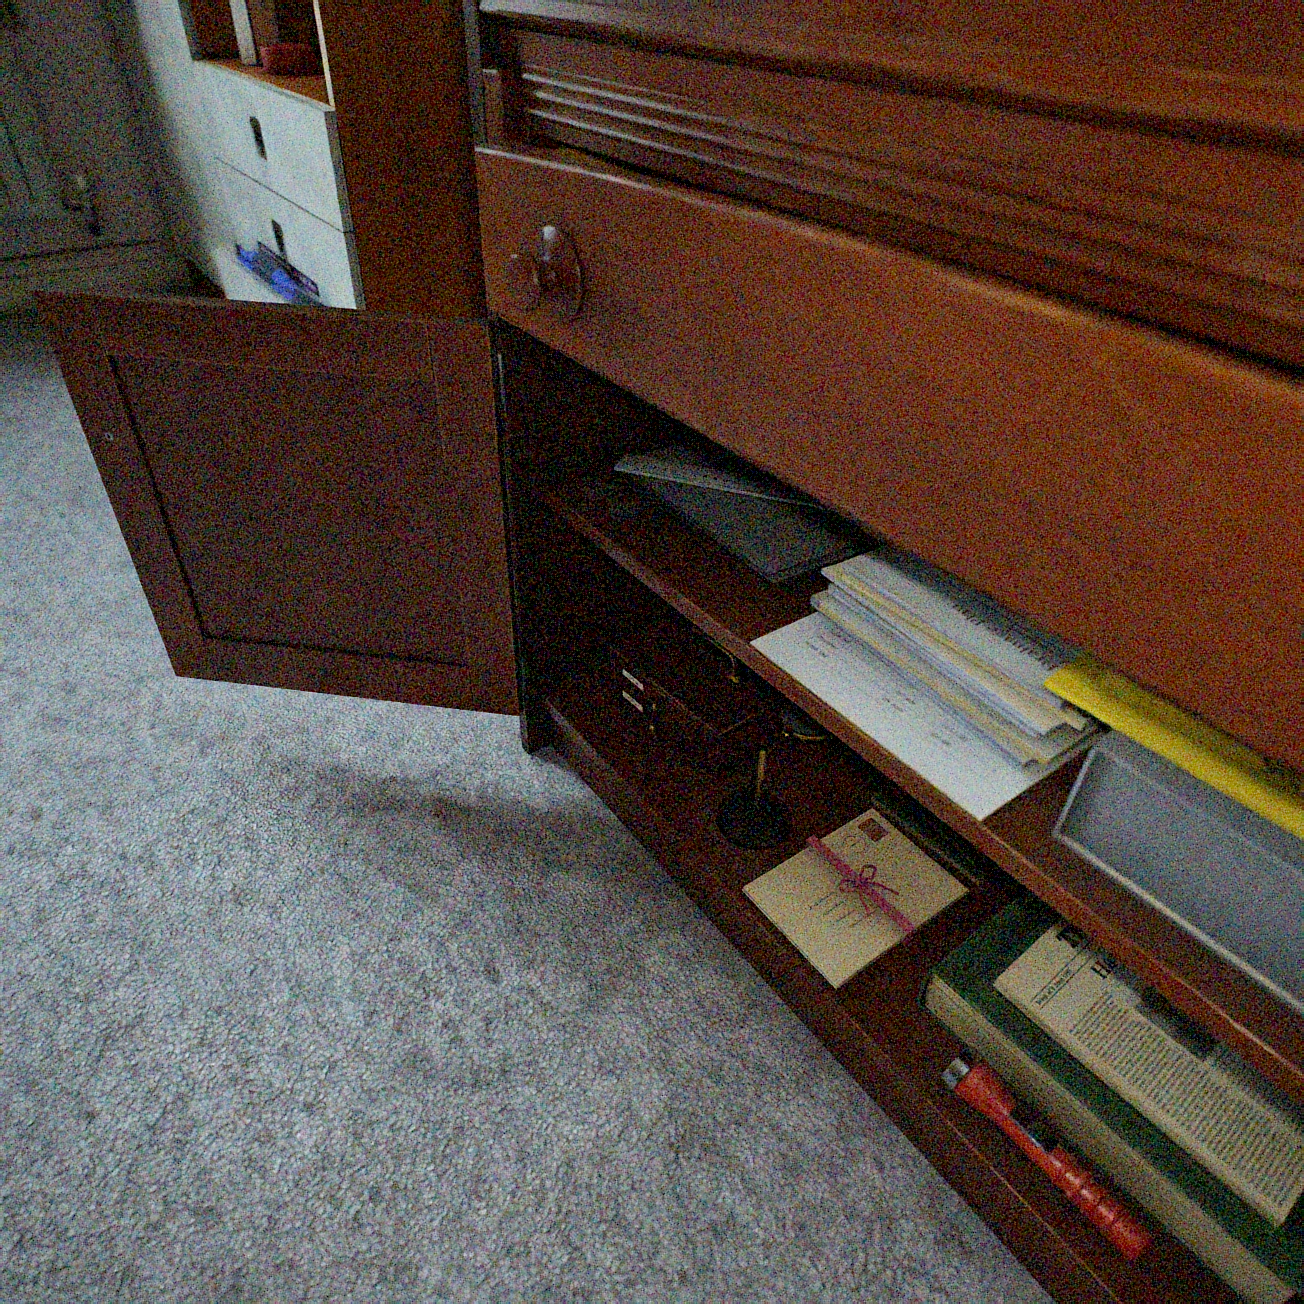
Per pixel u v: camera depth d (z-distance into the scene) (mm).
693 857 833
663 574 747
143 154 2171
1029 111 363
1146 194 335
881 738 596
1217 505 312
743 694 899
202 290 2350
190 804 976
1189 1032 634
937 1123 658
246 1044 768
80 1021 780
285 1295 628
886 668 654
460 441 800
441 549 879
